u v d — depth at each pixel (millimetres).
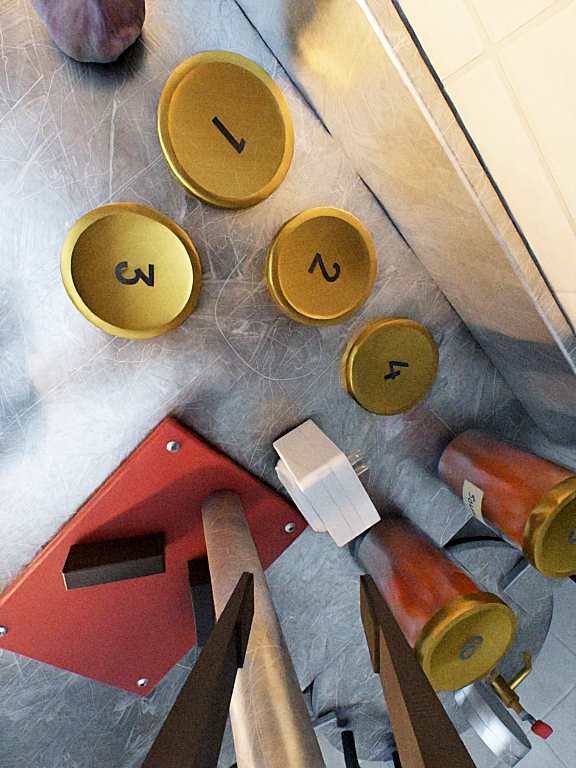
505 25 151
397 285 315
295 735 146
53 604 297
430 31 175
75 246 234
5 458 269
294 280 279
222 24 231
